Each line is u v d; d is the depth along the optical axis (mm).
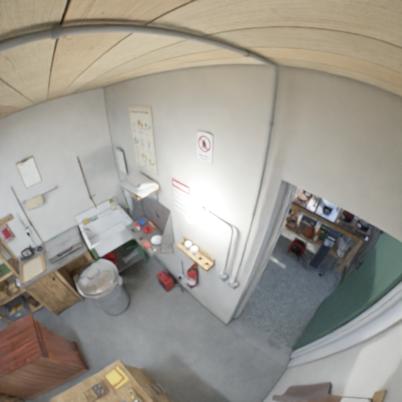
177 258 2029
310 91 483
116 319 1902
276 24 172
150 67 712
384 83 242
